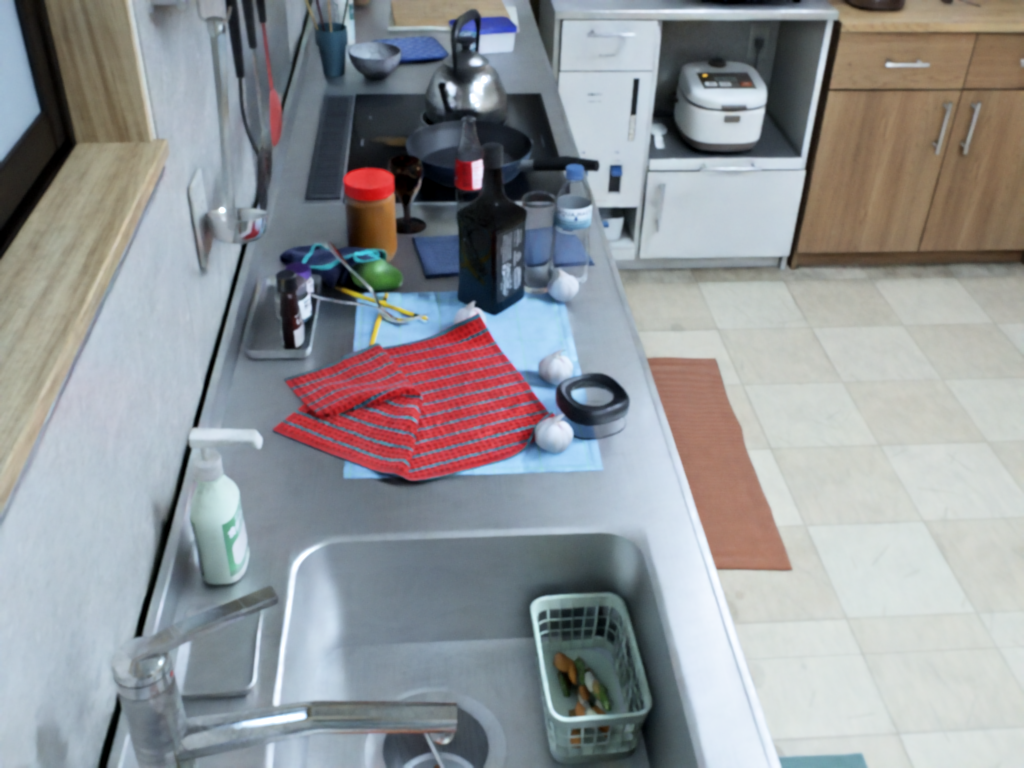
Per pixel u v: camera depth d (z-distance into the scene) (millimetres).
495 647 1398
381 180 1794
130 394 1109
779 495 2687
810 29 3316
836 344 3279
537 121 2426
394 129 2365
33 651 824
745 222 3523
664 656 1189
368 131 2352
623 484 1390
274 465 1404
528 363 1616
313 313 1713
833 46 3233
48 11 1123
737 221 3519
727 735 1073
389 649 1390
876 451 2845
